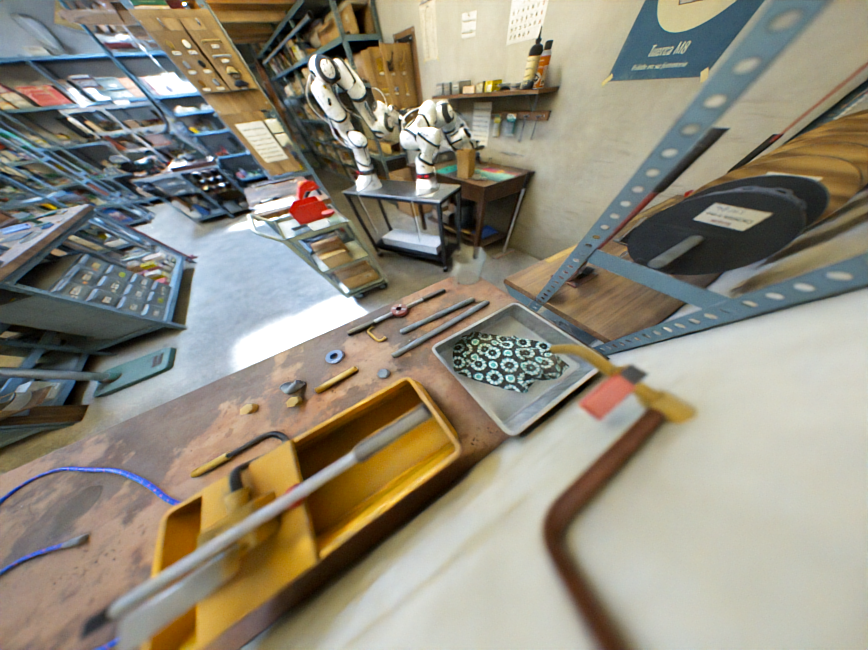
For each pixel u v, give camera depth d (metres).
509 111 1.337
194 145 3.065
